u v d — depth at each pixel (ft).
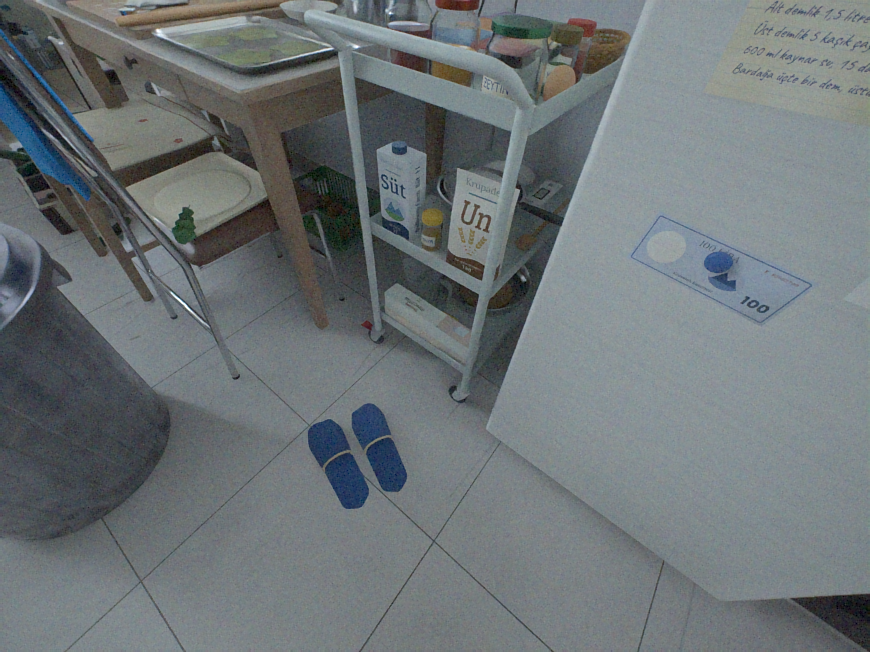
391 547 2.714
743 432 1.560
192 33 2.706
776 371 1.323
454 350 3.164
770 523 1.765
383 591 2.540
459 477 3.068
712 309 1.335
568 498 3.002
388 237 2.724
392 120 4.507
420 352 3.892
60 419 2.130
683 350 1.508
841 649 2.459
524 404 2.521
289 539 2.715
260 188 3.133
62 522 2.501
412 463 3.124
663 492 2.137
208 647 2.310
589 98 3.034
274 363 3.711
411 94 1.850
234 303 4.214
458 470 3.105
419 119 4.243
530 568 2.671
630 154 1.205
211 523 2.757
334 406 3.434
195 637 2.337
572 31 1.698
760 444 1.542
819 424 1.339
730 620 2.531
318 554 2.662
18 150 5.275
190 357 3.707
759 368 1.355
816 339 1.184
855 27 0.788
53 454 2.165
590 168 1.313
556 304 1.796
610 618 2.505
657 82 1.052
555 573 2.659
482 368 3.797
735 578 2.191
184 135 3.700
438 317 3.205
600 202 1.361
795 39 0.848
